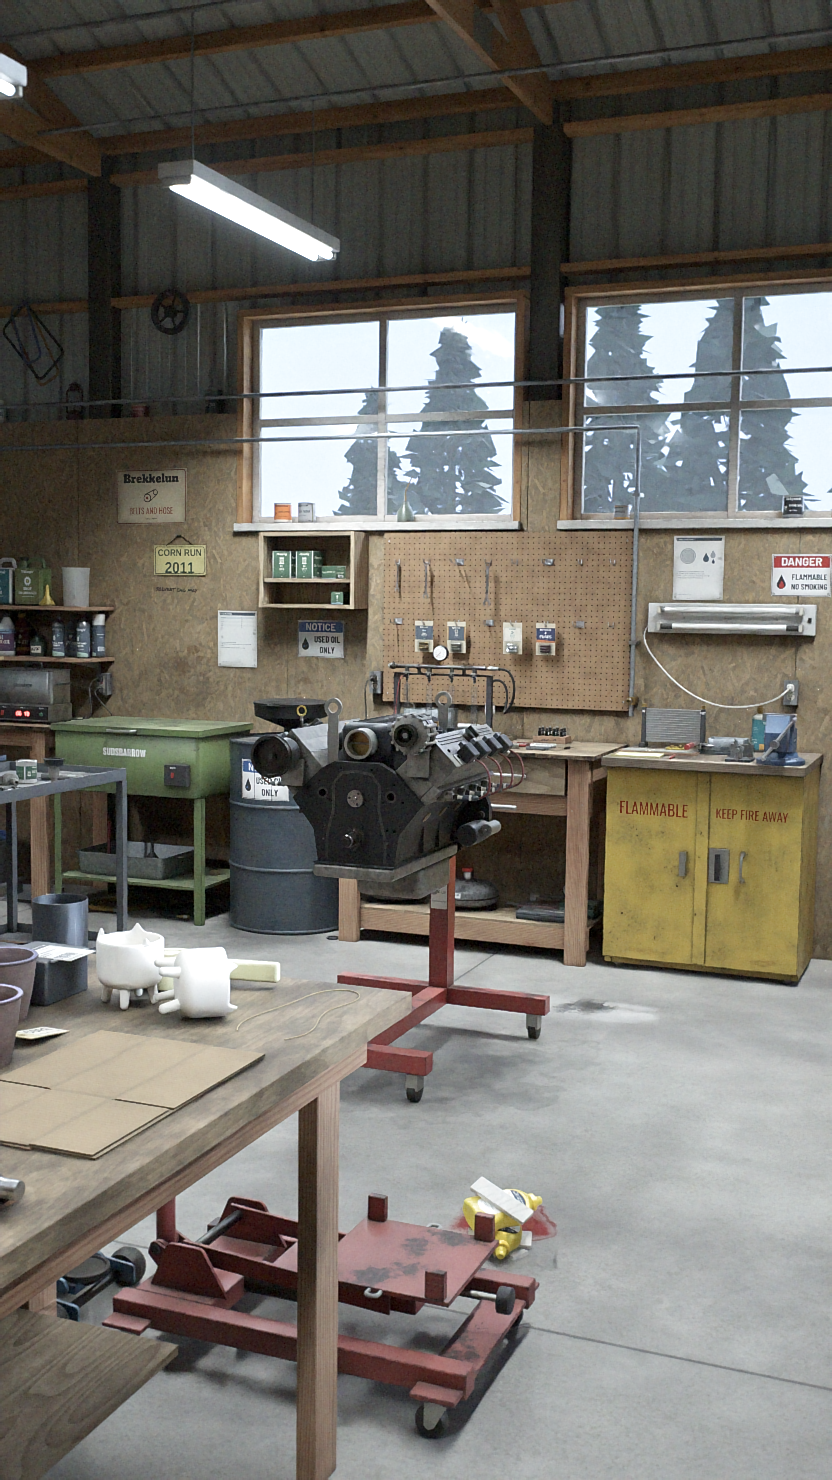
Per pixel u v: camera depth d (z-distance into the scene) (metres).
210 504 7.346
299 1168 2.482
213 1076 2.051
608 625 6.512
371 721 4.594
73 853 7.828
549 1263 3.422
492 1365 2.962
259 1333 2.843
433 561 6.897
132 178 7.409
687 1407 2.816
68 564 7.694
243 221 5.780
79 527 7.650
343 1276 2.859
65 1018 2.349
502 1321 2.949
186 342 7.484
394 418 7.036
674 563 6.486
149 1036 2.259
